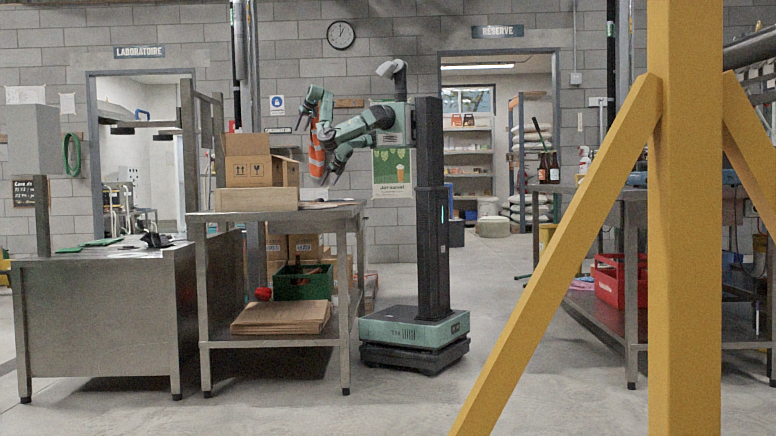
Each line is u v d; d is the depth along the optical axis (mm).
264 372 3113
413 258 6897
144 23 6803
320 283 3450
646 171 2948
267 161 2736
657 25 837
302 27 6773
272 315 2929
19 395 2752
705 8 804
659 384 860
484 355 3306
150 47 6814
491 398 854
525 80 11442
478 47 6748
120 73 6834
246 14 3961
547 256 856
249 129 4003
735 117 826
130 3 6793
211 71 6819
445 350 3028
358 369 3122
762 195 836
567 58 6739
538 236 4588
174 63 6820
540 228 4920
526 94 9818
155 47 6813
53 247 6965
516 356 850
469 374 2999
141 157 11295
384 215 6875
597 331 3738
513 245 8286
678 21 805
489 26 6732
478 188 11572
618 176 833
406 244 6889
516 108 11474
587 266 6294
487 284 5421
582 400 2620
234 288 3817
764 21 6678
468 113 11588
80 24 6816
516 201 9957
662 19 821
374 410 2569
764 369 2958
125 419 2542
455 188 11580
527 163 11529
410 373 3037
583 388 2764
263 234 3920
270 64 6803
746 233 6812
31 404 2745
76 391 2902
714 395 833
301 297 3453
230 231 3609
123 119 9286
